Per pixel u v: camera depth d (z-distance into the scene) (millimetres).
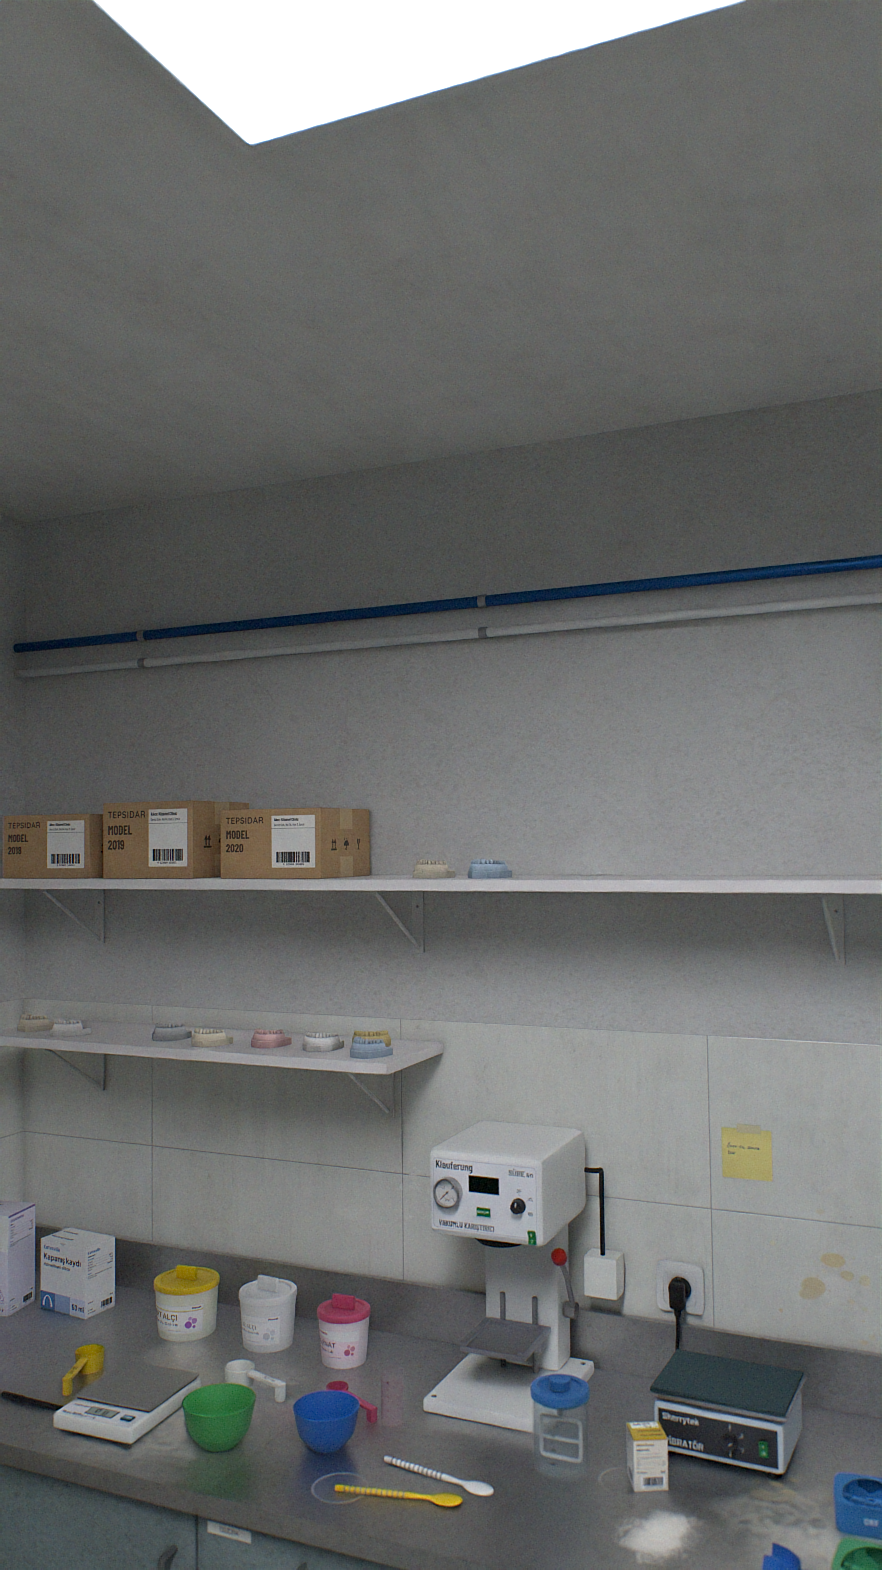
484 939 2298
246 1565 1743
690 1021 2130
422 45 1092
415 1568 1617
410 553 2396
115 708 2683
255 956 2506
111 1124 2641
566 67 1181
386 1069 2101
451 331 1789
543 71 1186
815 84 1212
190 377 1953
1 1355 2247
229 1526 1757
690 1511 1697
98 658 2708
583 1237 2194
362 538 2442
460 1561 1591
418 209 1443
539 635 2277
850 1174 2011
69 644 2694
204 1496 1758
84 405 2071
